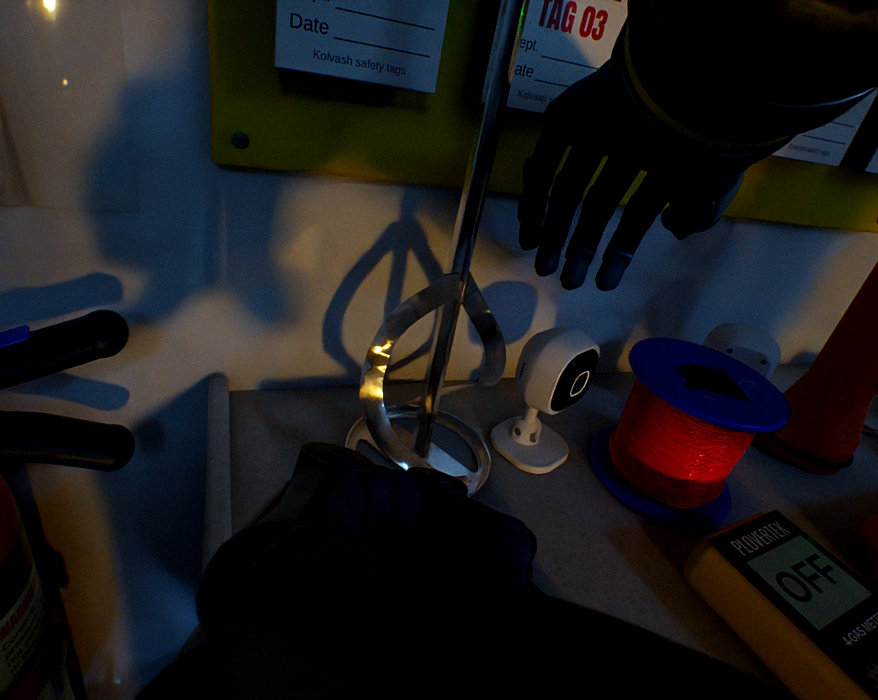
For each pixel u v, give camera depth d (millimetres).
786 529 281
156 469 360
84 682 448
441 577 50
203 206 283
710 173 166
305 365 357
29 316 282
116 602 412
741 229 429
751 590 245
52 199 255
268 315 329
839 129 365
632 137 162
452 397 388
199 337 321
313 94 261
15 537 274
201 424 354
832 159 377
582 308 415
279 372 353
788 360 555
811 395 381
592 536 295
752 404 295
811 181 410
